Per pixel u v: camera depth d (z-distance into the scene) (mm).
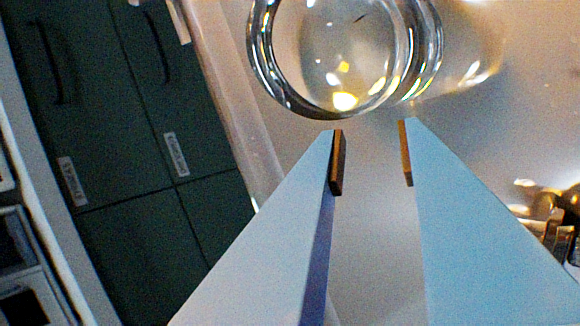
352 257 322
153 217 1056
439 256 90
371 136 283
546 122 219
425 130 140
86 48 1004
